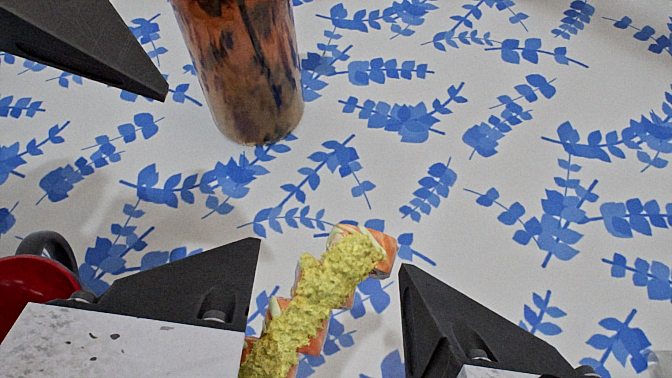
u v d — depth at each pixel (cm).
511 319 34.5
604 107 43.1
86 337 10.0
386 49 47.0
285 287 36.0
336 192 39.7
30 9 13.8
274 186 40.1
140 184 40.4
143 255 37.4
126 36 15.3
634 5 49.0
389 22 48.7
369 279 36.1
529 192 39.2
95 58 14.7
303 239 37.8
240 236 38.0
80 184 40.6
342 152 41.5
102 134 43.0
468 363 12.0
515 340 13.7
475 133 42.1
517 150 41.2
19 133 43.2
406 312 16.7
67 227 38.7
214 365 10.2
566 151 41.0
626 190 39.1
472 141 41.7
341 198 39.4
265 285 36.1
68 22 14.3
